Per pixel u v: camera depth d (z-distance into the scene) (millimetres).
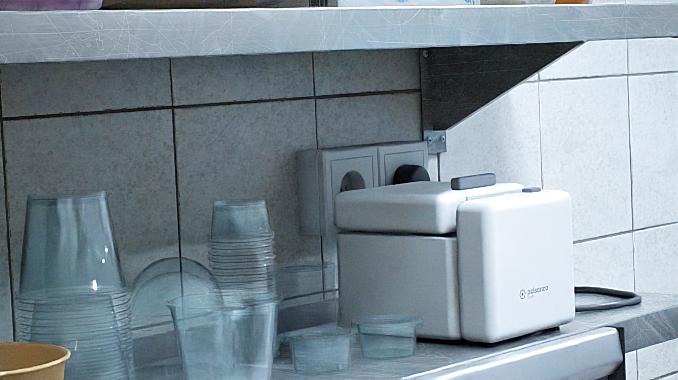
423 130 1915
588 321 1725
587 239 2174
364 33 1425
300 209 1767
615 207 2219
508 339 1640
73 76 1545
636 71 2252
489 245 1581
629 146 2244
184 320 1653
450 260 1610
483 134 2004
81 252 1555
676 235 2334
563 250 1666
